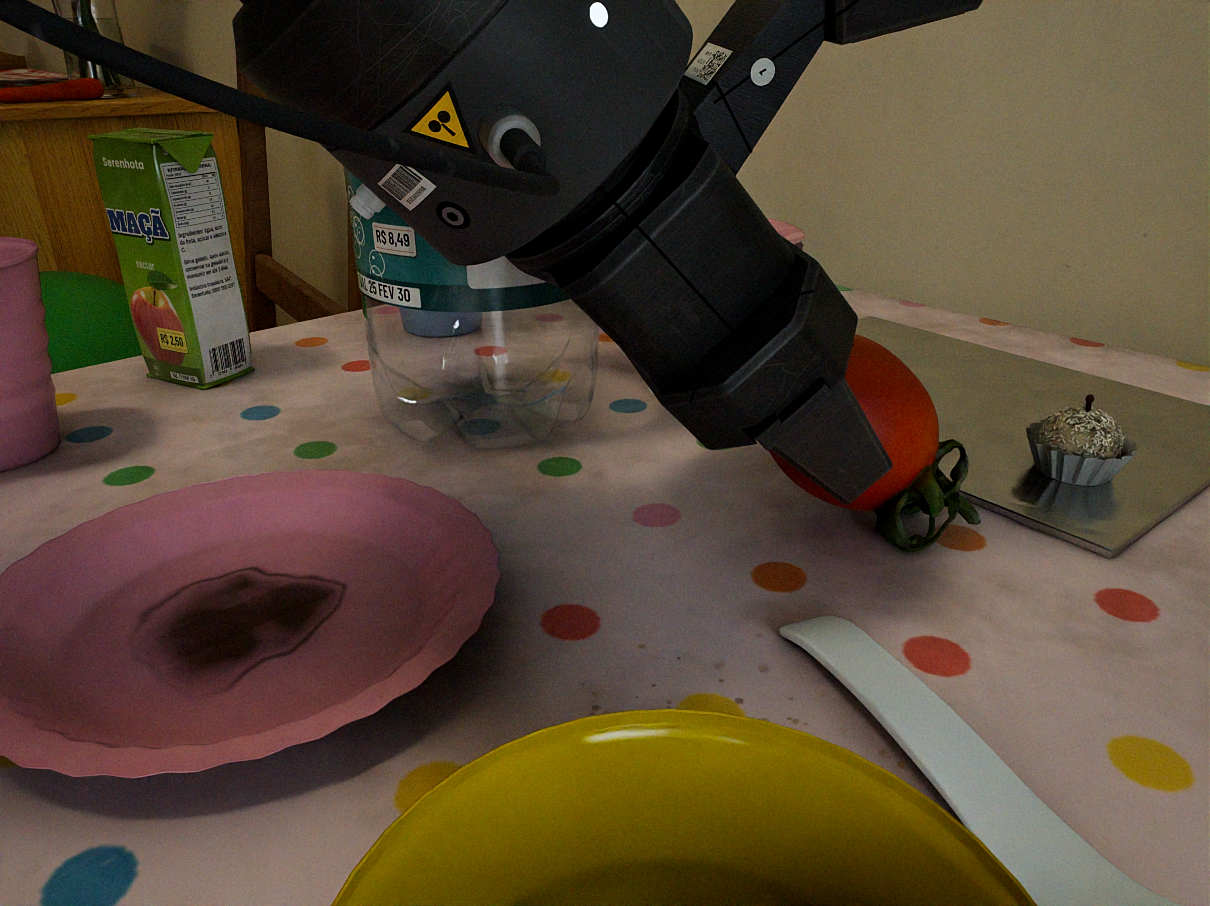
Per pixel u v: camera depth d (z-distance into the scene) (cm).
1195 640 25.6
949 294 58.9
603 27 18.6
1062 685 23.8
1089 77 49.1
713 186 20.8
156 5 144.4
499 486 34.3
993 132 53.7
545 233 22.9
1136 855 18.8
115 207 41.1
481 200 19.9
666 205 20.9
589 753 10.8
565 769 10.7
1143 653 25.0
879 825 10.0
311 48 17.5
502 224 20.3
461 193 19.8
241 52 18.9
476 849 10.3
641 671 24.3
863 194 61.3
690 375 23.1
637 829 11.3
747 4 23.3
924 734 20.5
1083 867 17.8
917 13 22.1
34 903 17.8
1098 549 29.8
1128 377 45.5
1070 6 48.7
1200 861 18.7
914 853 9.7
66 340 77.3
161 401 42.3
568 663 24.6
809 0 21.8
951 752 20.1
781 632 25.2
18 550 30.0
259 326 112.0
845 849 10.4
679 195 20.8
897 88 57.3
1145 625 26.2
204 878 18.3
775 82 22.8
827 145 62.2
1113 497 32.8
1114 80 48.2
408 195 20.4
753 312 22.8
